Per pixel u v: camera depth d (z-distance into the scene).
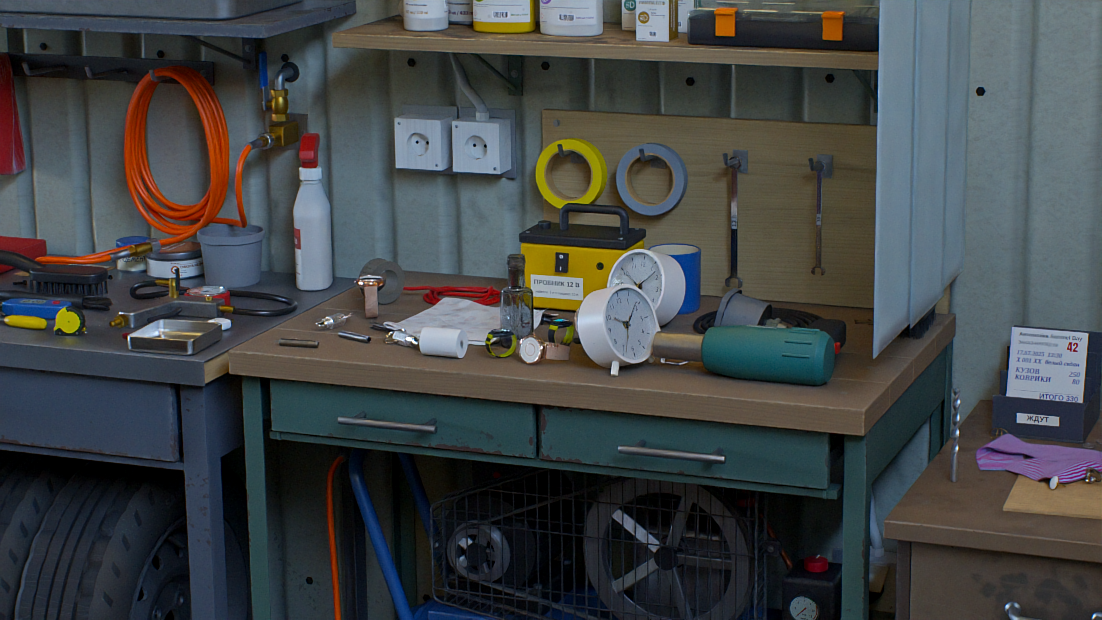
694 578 3.581
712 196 3.775
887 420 3.360
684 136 3.770
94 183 4.210
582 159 3.839
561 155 3.774
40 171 4.245
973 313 3.684
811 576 3.559
